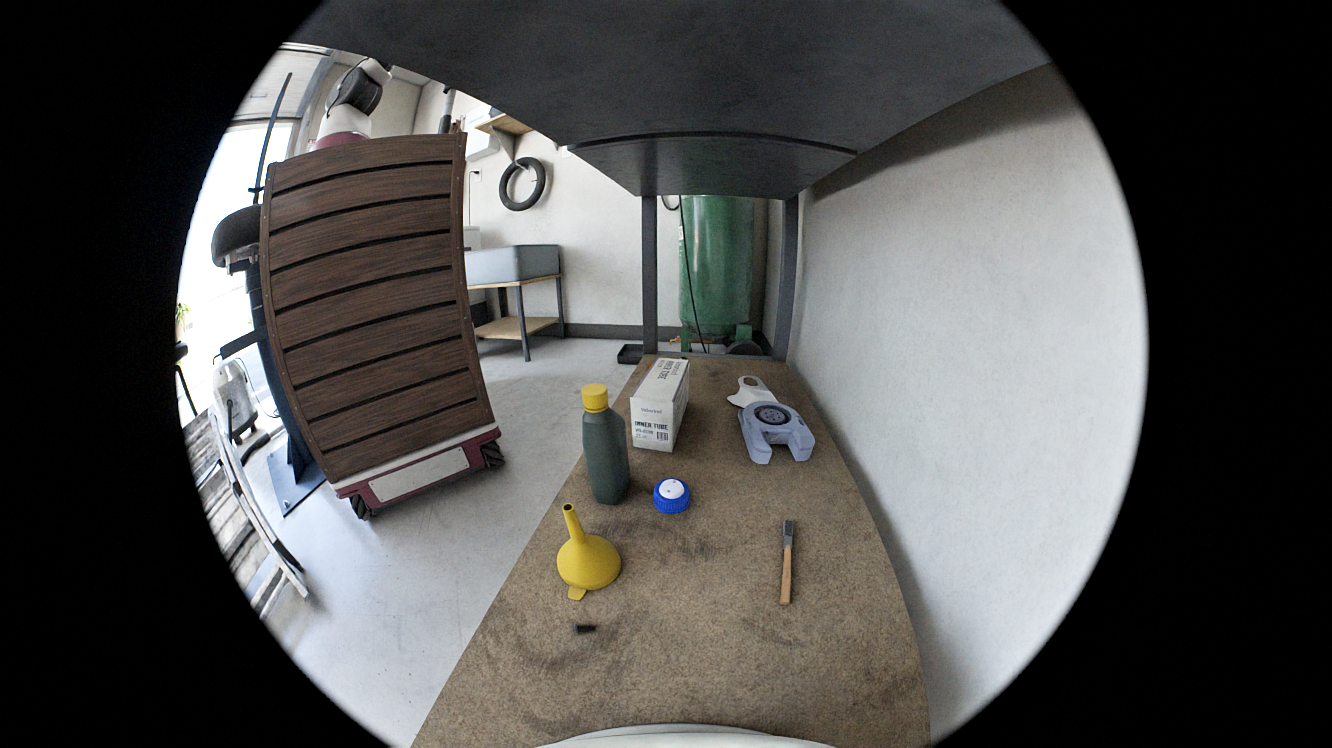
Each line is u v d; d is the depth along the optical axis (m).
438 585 0.284
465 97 1.326
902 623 0.119
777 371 0.822
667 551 0.290
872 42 0.075
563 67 0.156
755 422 0.505
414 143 0.309
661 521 0.338
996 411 0.146
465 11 0.051
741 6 0.082
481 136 1.337
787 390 0.701
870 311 0.464
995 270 0.149
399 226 0.351
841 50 0.100
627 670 0.138
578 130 0.304
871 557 0.226
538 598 0.208
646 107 0.254
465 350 0.527
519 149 1.469
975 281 0.186
